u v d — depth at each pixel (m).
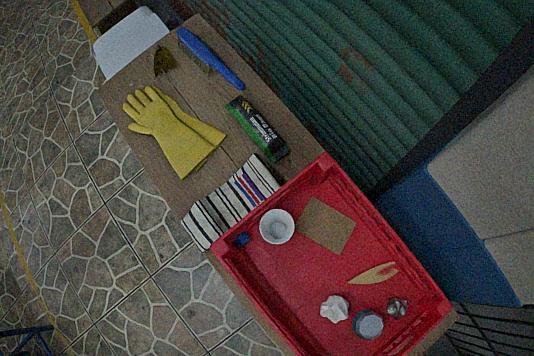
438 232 0.657
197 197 0.855
